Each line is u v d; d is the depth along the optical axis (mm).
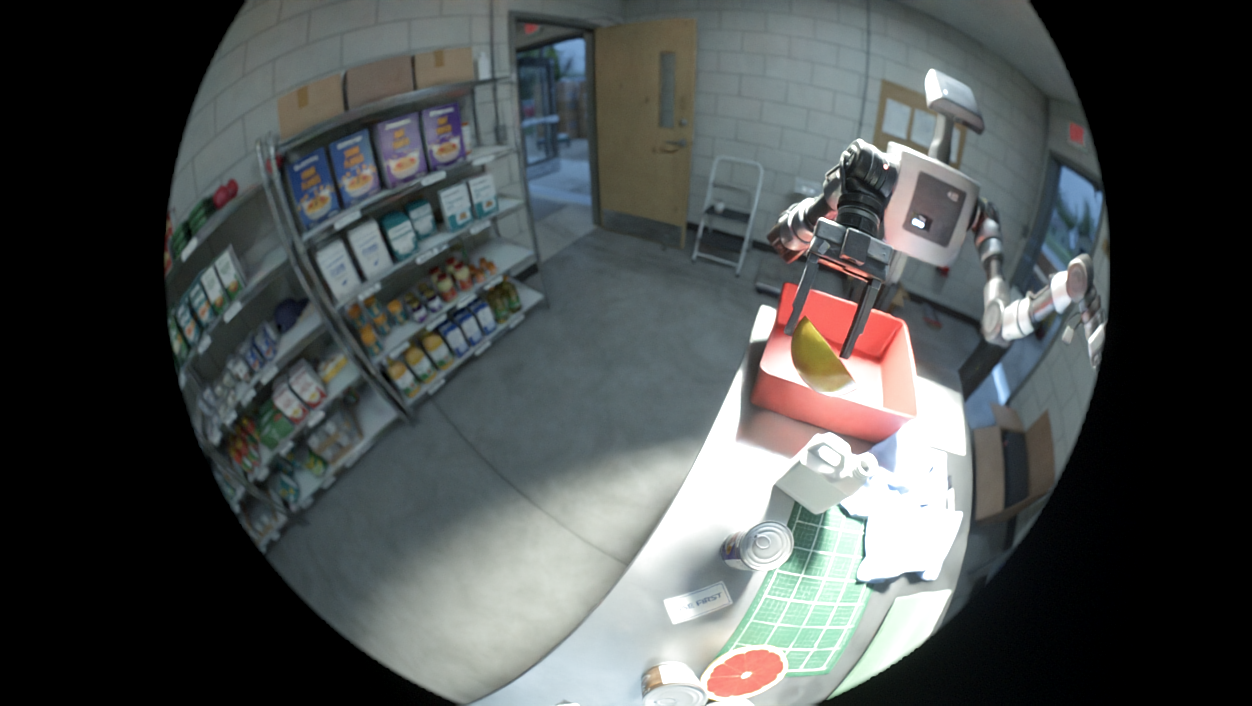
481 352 1670
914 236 536
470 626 335
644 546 313
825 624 115
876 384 522
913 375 395
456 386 1431
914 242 541
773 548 225
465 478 984
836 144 1892
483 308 1528
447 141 1046
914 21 912
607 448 1213
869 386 522
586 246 2794
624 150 2491
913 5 795
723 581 247
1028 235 810
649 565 283
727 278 2364
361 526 536
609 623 189
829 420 439
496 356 1655
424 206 1145
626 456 1180
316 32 389
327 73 582
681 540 319
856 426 408
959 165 1244
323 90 471
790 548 219
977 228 413
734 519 342
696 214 2952
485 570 619
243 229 391
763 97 2035
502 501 928
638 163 2492
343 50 594
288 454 454
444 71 906
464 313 1494
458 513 823
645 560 291
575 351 1727
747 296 2166
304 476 486
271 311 597
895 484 286
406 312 1235
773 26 1648
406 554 537
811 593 185
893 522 220
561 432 1272
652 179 2507
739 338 1808
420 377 1214
